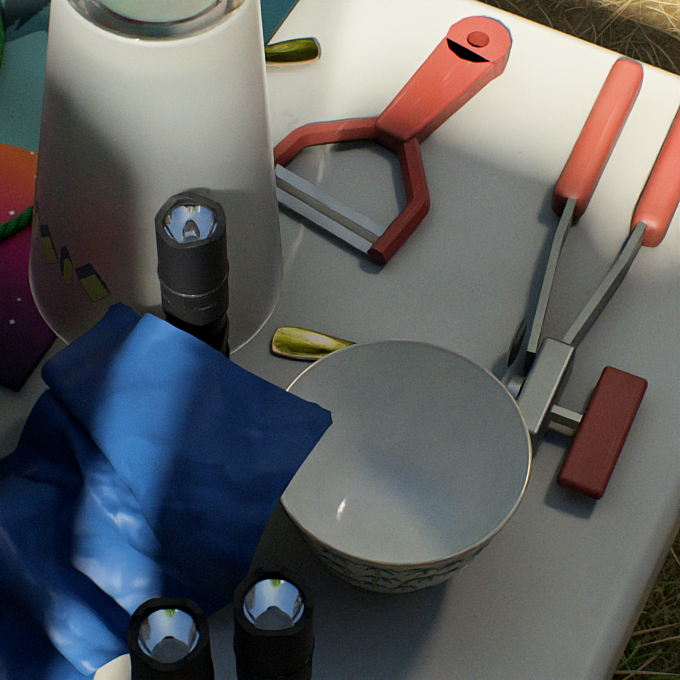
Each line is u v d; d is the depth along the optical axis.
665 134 0.717
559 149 0.711
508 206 0.695
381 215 0.691
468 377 0.589
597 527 0.619
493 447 0.591
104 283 0.615
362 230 0.687
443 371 0.593
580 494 0.626
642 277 0.678
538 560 0.612
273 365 0.653
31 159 0.698
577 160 0.688
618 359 0.658
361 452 0.613
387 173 0.703
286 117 0.717
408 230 0.679
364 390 0.600
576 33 1.788
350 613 0.600
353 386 0.598
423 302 0.669
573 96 0.727
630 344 0.661
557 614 0.601
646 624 1.436
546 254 0.683
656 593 1.451
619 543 0.616
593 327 0.665
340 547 0.600
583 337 0.659
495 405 0.585
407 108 0.706
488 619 0.600
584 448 0.624
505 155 0.709
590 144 0.692
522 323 0.641
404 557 0.600
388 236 0.674
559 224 0.673
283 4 0.746
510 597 0.604
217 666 0.588
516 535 0.617
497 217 0.692
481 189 0.699
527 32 0.746
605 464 0.621
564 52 0.740
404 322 0.664
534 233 0.688
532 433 0.621
